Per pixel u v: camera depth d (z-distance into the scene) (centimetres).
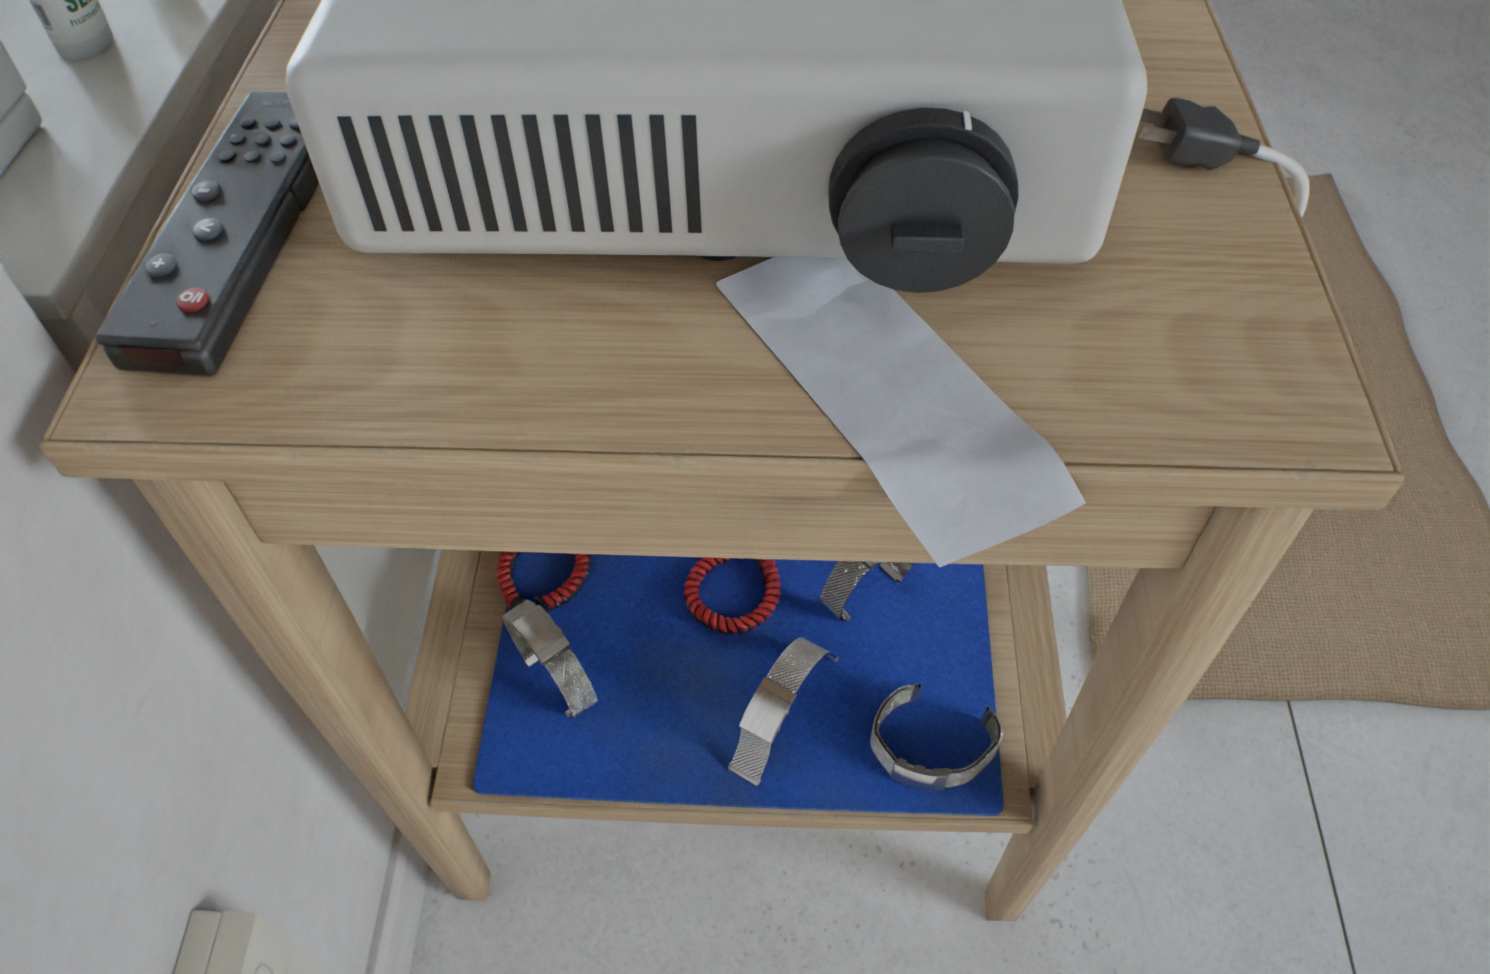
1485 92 156.9
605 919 90.1
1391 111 154.1
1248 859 91.7
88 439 40.6
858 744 75.1
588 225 42.0
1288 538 44.1
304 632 54.0
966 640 79.7
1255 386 41.0
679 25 38.1
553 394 41.4
